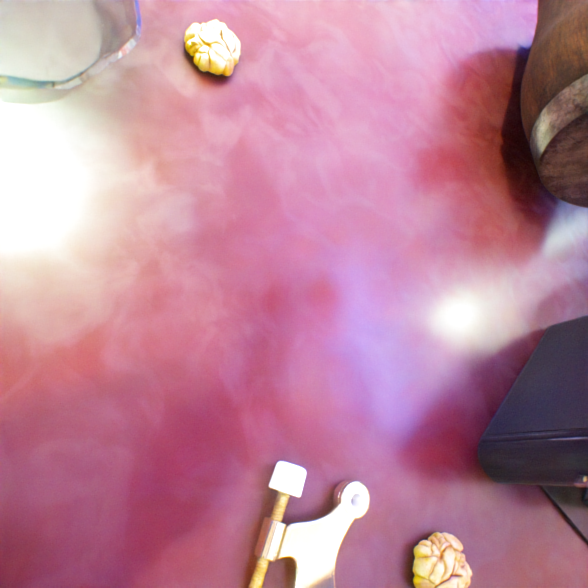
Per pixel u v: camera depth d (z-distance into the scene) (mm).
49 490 189
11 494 184
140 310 223
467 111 368
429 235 314
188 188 251
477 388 295
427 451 267
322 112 305
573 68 304
